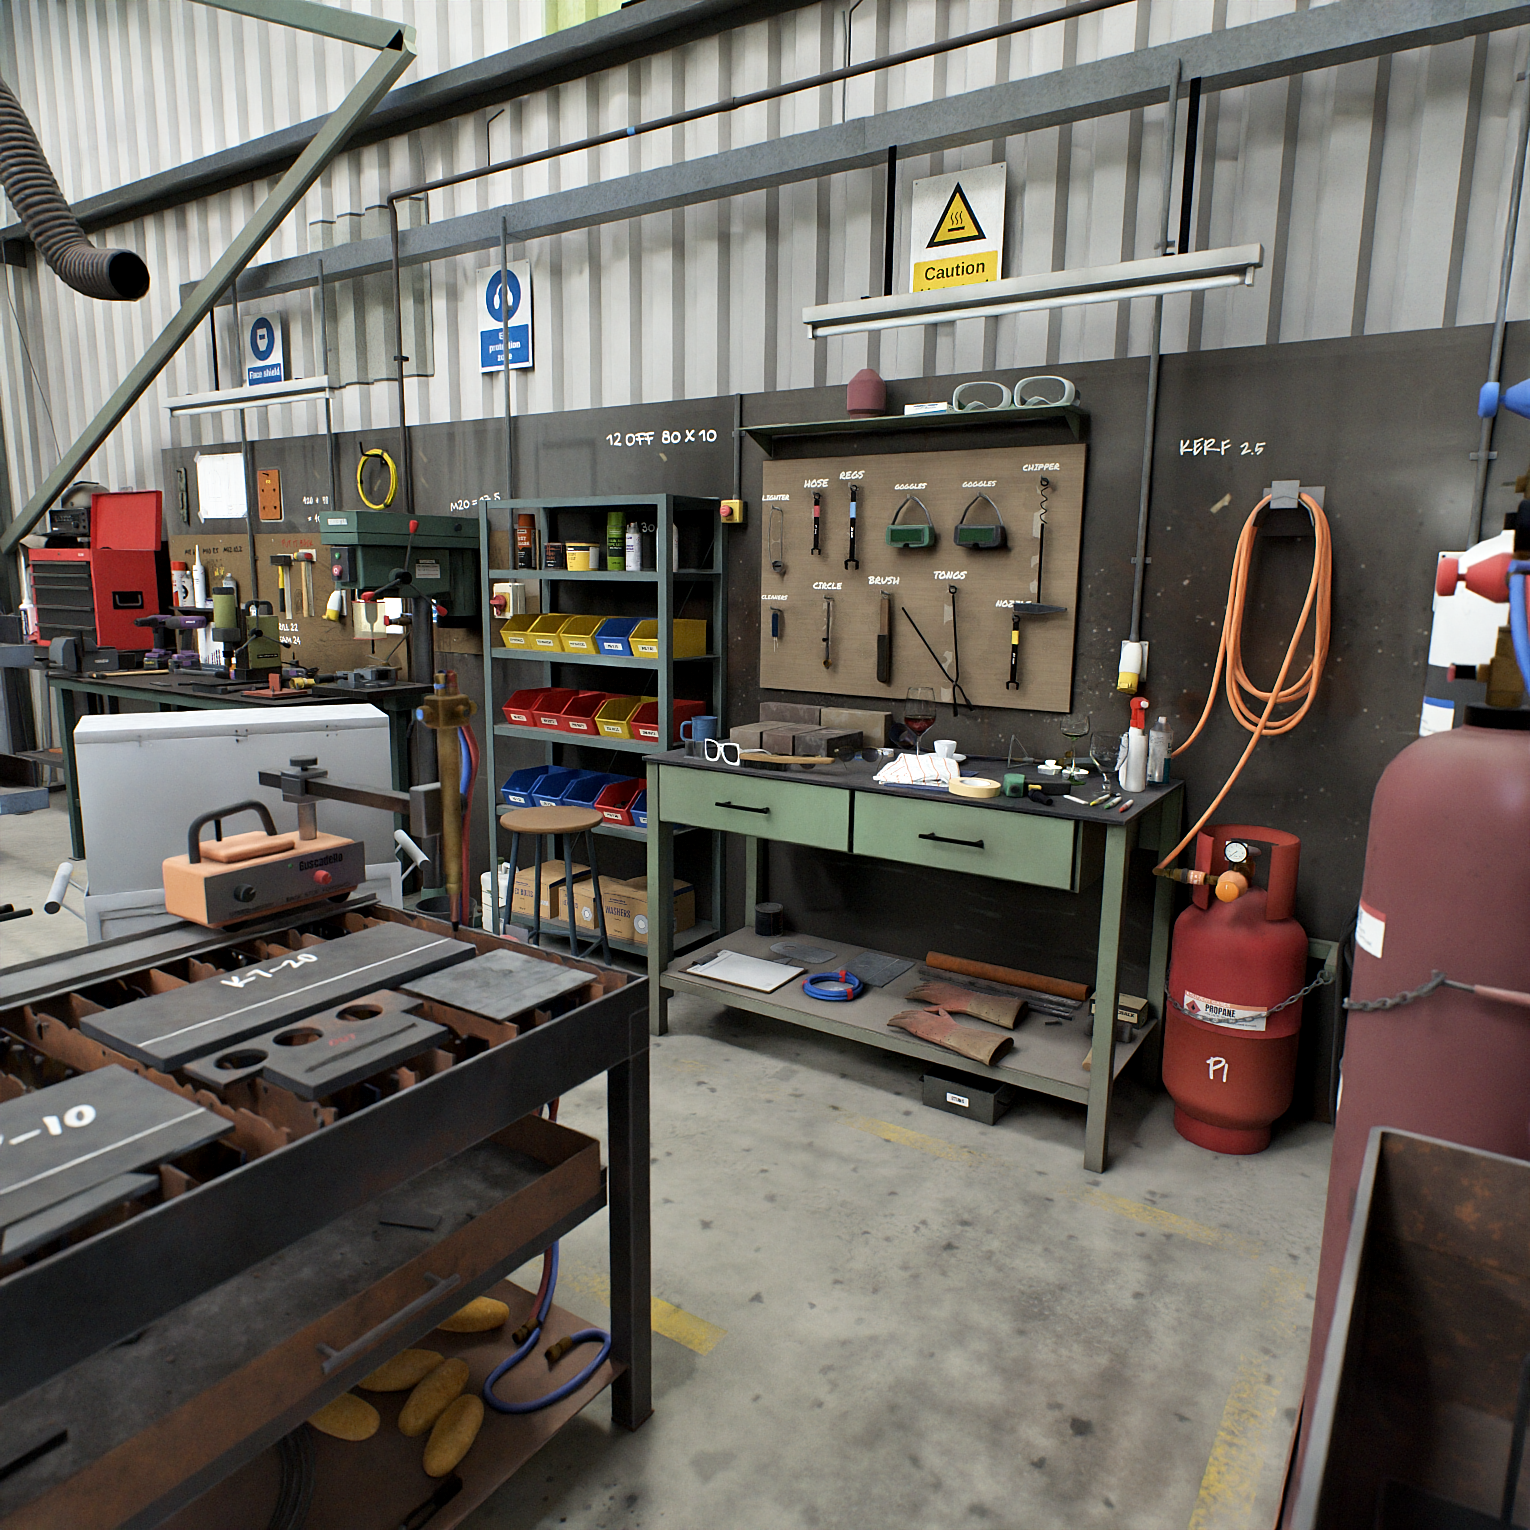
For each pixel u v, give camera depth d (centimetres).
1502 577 134.8
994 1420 183.2
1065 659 303.8
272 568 504.1
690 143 378.6
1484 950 132.7
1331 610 268.0
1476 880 132.1
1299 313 284.0
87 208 552.4
